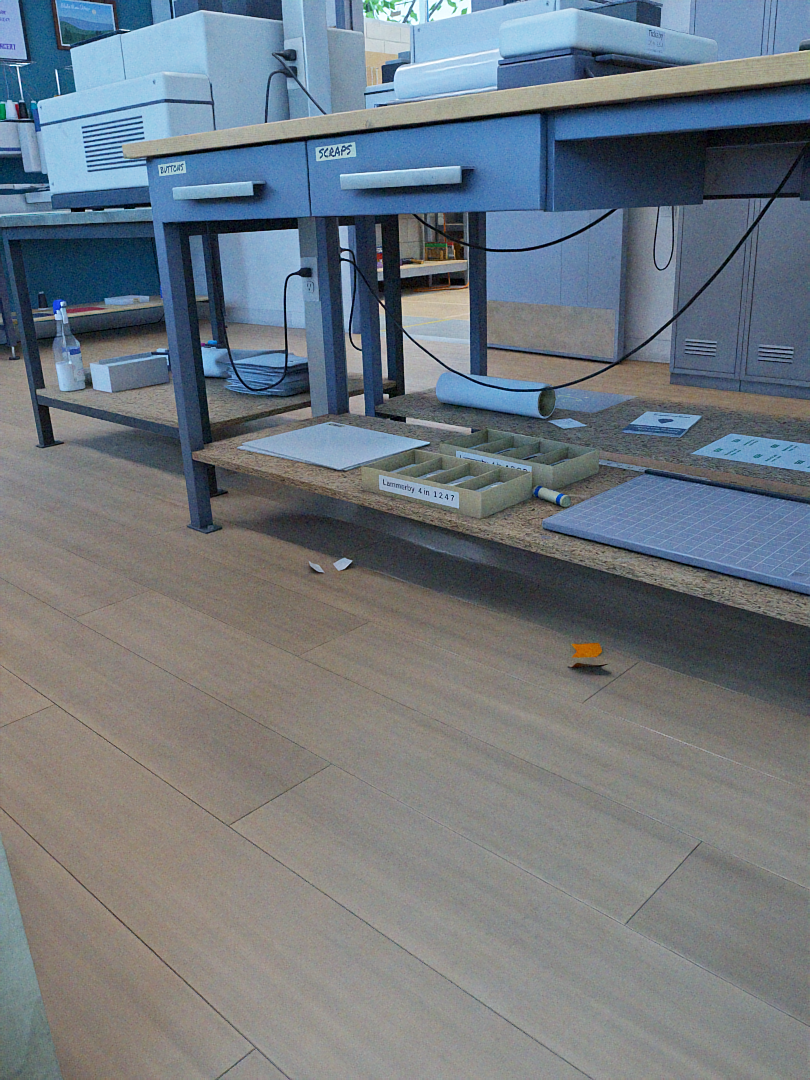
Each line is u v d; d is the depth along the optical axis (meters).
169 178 1.870
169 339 2.067
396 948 0.947
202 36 2.136
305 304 2.497
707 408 2.370
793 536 1.420
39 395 3.009
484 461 1.855
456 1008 0.872
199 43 2.148
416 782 1.219
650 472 1.760
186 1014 0.877
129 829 1.147
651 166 1.463
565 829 1.116
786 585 1.269
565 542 1.488
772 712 1.347
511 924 0.972
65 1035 0.857
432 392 2.700
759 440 2.046
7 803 1.206
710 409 2.358
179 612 1.766
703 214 3.393
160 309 6.510
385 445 2.097
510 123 1.282
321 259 2.331
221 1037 0.851
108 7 5.752
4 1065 0.647
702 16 3.189
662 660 1.512
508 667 1.510
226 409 2.583
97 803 1.200
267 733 1.347
